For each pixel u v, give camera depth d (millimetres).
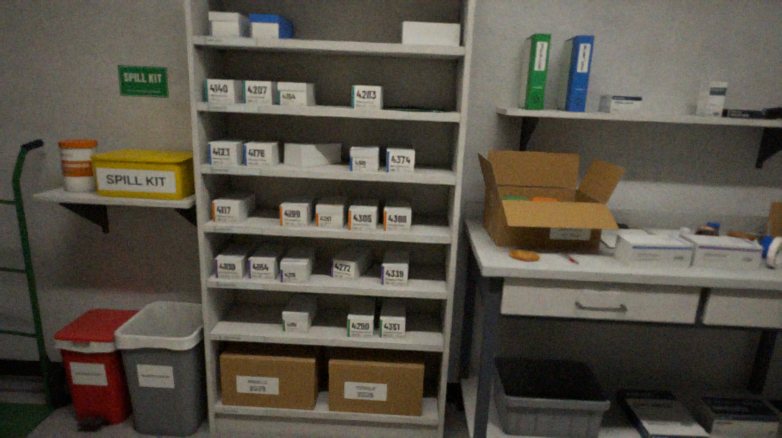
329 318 2131
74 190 1916
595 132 2032
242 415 2073
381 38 1948
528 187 1967
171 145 2097
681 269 1589
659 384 2304
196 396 2045
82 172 1910
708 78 1968
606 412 2054
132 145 2102
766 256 1726
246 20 1783
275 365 2006
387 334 1982
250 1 1929
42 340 2113
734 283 1537
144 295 2271
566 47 1880
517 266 1552
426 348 1953
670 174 2065
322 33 1950
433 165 2033
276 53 1974
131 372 1970
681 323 1612
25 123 2093
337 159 1968
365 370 1997
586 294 1577
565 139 2042
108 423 2096
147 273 2244
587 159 2060
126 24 1983
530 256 1624
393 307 2076
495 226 1776
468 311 2169
